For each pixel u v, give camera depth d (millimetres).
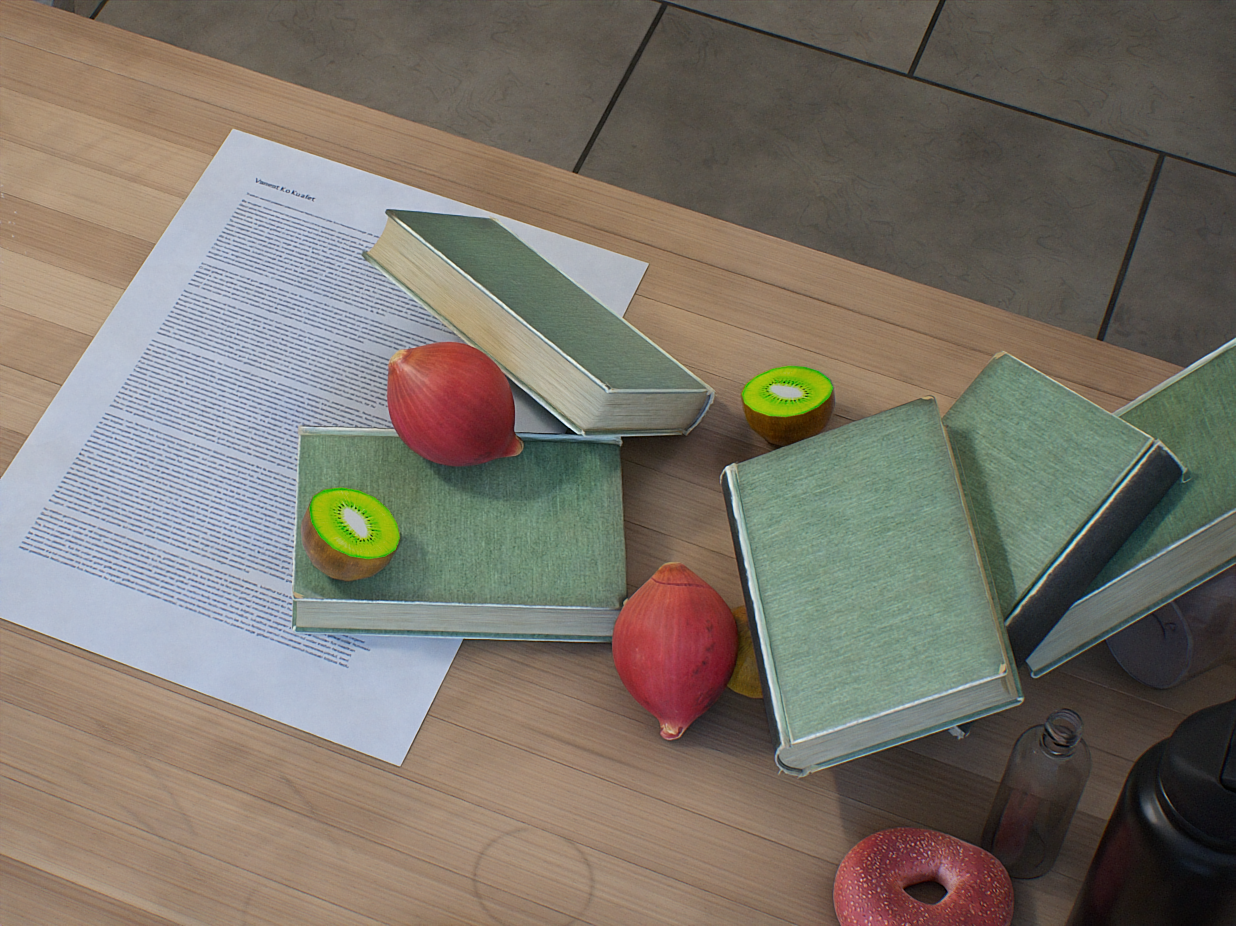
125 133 1879
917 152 3214
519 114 3225
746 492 1613
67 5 2930
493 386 1620
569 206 1853
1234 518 1524
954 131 3240
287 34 3295
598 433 1635
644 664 1552
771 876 1526
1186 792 1335
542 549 1621
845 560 1556
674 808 1552
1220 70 3330
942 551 1532
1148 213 3166
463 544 1621
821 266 1828
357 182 1857
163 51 1933
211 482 1686
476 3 3347
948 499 1549
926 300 1812
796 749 1515
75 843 1520
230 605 1627
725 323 1791
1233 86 3312
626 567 1660
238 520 1668
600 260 1821
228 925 1491
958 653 1491
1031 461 1576
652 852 1533
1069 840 1550
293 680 1595
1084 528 1535
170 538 1657
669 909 1510
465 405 1609
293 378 1743
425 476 1653
